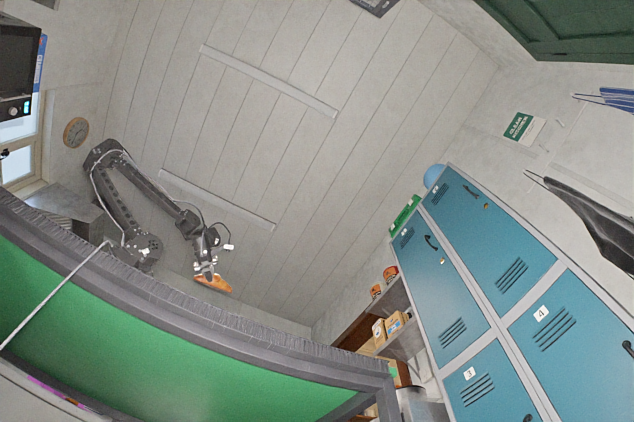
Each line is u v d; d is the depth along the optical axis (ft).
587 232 2.852
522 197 4.271
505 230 2.754
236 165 7.577
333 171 7.691
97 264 1.544
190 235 2.999
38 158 5.324
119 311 1.841
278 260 9.023
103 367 2.340
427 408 2.327
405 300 5.798
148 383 2.404
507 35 4.618
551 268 2.016
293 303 9.929
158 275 8.793
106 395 2.754
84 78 5.529
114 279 1.590
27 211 1.454
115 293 1.582
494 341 2.222
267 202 8.088
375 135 7.253
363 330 7.601
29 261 1.650
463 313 2.778
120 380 2.450
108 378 2.466
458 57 6.297
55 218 5.858
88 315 1.903
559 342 1.626
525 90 5.086
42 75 4.128
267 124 7.096
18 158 4.703
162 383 2.369
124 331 1.964
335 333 8.529
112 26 5.509
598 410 1.092
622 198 2.485
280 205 8.134
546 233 3.518
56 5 2.978
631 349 1.044
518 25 4.019
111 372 2.376
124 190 7.855
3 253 1.628
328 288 9.594
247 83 6.614
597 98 3.241
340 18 5.948
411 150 7.433
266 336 1.865
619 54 2.548
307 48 6.270
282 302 9.907
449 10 5.248
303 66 6.465
